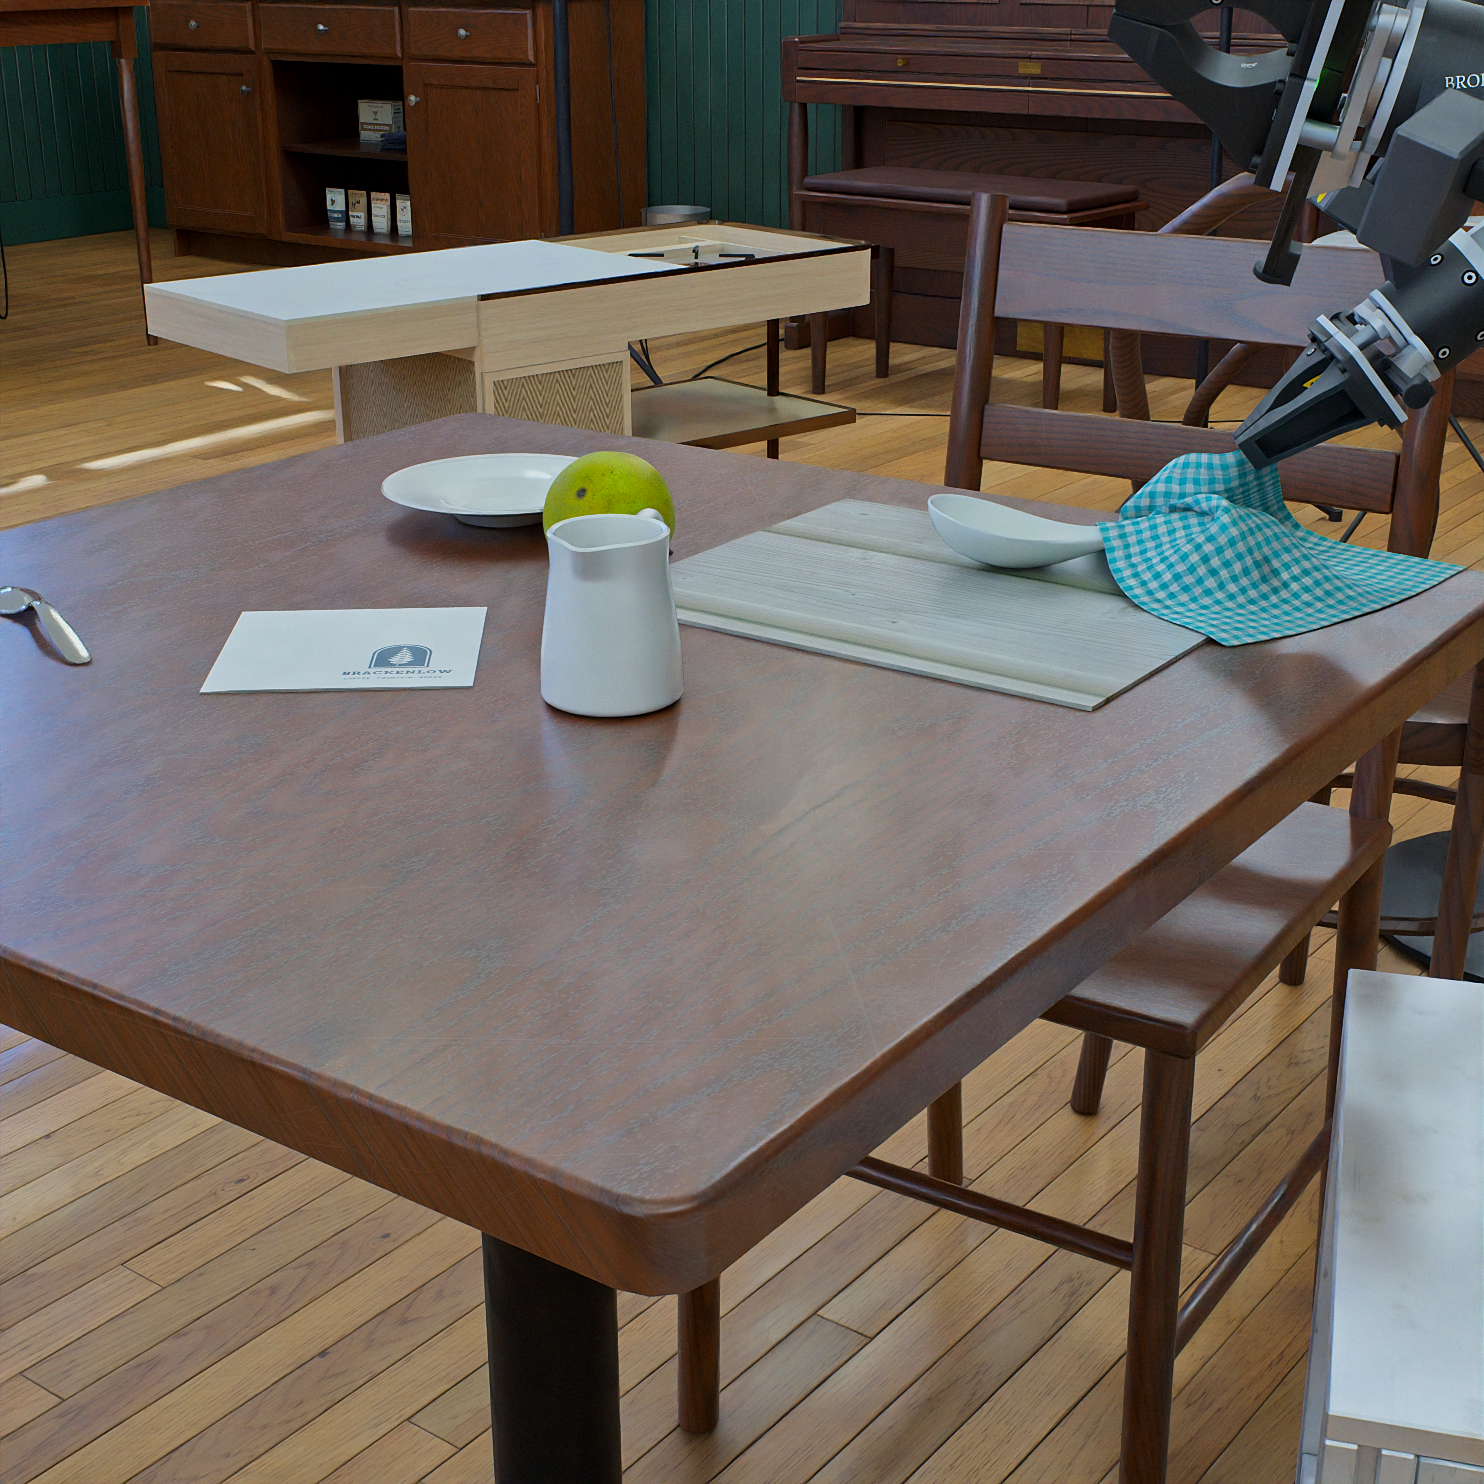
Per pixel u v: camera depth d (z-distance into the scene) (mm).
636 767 914
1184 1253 1889
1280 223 806
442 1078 669
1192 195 5346
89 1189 1994
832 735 948
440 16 6464
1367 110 755
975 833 846
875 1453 1646
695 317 3128
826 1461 1638
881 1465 1633
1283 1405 1696
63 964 744
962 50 5285
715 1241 616
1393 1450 951
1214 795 881
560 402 3015
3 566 1204
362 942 758
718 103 6560
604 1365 1220
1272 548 1133
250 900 792
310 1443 1660
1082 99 5132
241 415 5122
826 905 785
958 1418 1684
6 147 7744
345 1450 1652
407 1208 1962
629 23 6556
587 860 824
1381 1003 1308
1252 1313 1808
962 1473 1624
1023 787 890
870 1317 1806
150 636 1085
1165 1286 1394
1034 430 1709
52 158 7902
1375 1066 1236
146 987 727
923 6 5617
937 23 5607
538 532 1265
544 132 6375
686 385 3613
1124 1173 2010
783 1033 695
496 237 6591
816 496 1341
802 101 5602
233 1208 1965
